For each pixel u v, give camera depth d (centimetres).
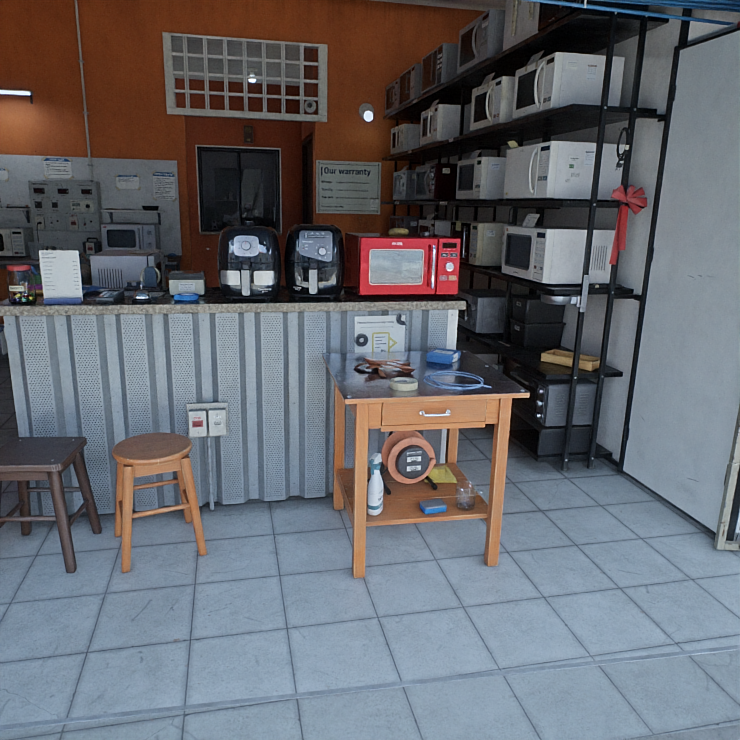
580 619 222.1
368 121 658.4
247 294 268.4
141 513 243.8
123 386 274.5
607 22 299.9
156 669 194.0
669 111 298.8
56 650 201.2
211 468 288.6
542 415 343.4
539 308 390.5
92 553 256.7
